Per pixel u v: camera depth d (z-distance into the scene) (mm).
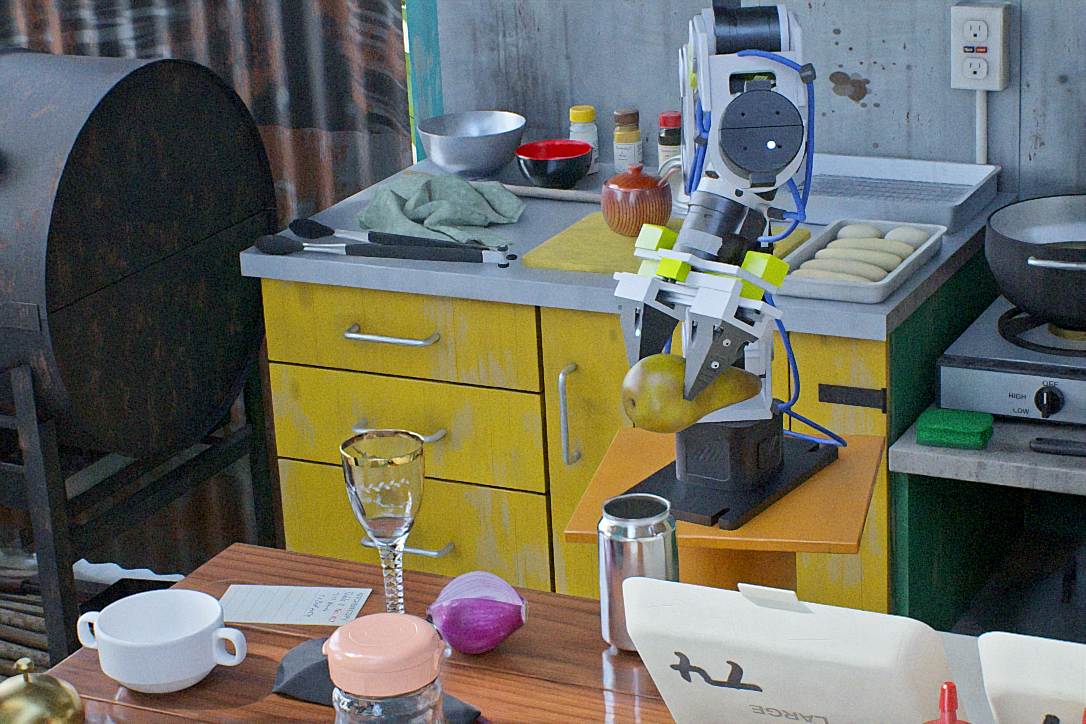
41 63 3494
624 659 1996
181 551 4526
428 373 3424
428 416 3448
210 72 3577
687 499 2269
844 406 3151
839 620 1583
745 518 2231
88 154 3352
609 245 3376
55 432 3407
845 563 3224
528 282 3278
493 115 3879
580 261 3311
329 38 4014
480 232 3495
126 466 3685
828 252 3233
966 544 3445
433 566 3529
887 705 1602
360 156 4071
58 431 3453
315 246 3425
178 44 4154
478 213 3517
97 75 3414
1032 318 3218
